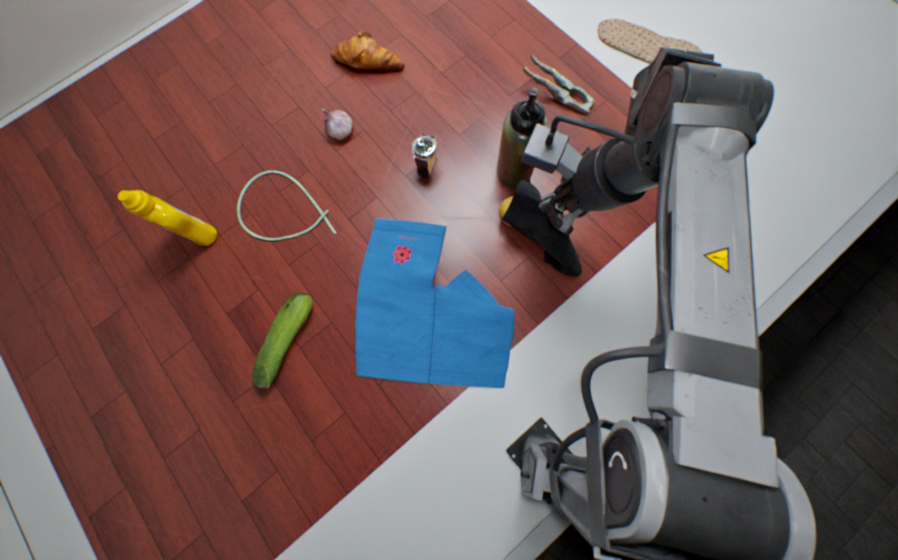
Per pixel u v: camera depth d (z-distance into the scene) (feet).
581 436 0.897
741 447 0.616
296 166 2.377
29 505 1.940
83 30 2.513
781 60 2.421
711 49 2.466
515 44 2.543
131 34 2.699
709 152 0.816
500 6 2.631
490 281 2.132
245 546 1.846
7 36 2.304
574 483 1.108
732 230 0.755
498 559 1.787
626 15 2.566
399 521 1.847
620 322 2.044
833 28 2.465
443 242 2.204
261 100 2.518
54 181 2.428
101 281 2.237
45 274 2.264
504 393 1.977
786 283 2.067
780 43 2.454
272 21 2.688
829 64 2.397
